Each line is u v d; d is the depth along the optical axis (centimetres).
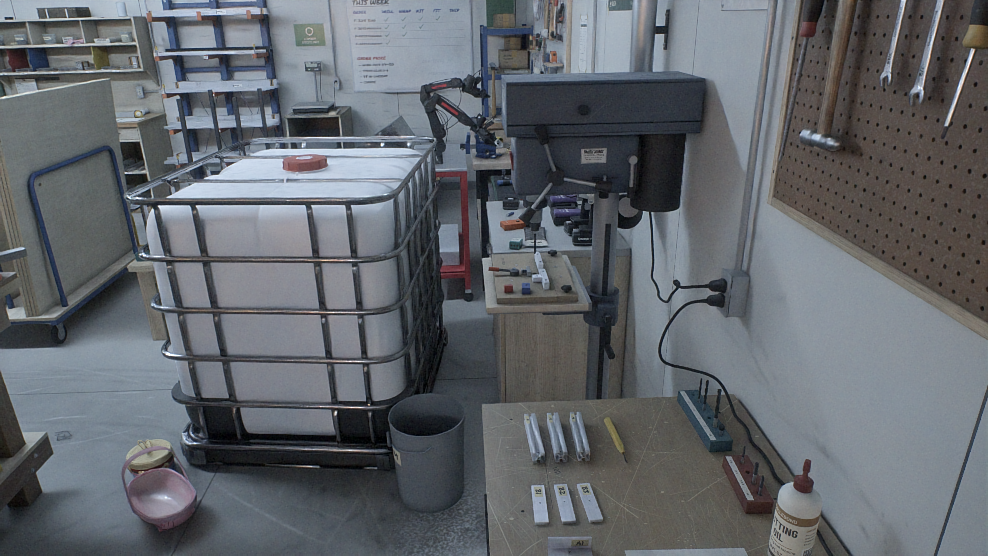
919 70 85.9
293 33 645.6
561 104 169.8
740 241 149.3
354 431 270.2
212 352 259.4
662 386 223.8
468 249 419.5
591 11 323.7
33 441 256.8
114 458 284.6
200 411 268.2
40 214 366.3
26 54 640.6
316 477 270.8
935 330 90.8
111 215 451.1
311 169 281.0
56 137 385.2
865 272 106.7
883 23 95.8
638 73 184.0
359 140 344.3
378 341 253.9
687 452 138.9
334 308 248.3
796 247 129.0
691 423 148.3
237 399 267.2
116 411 319.0
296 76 661.1
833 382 117.2
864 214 102.2
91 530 244.2
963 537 86.4
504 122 179.1
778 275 136.9
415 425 264.8
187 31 640.7
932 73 86.1
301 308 247.1
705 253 178.8
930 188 87.3
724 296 154.1
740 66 152.1
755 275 148.0
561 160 178.0
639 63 205.8
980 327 78.8
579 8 356.0
